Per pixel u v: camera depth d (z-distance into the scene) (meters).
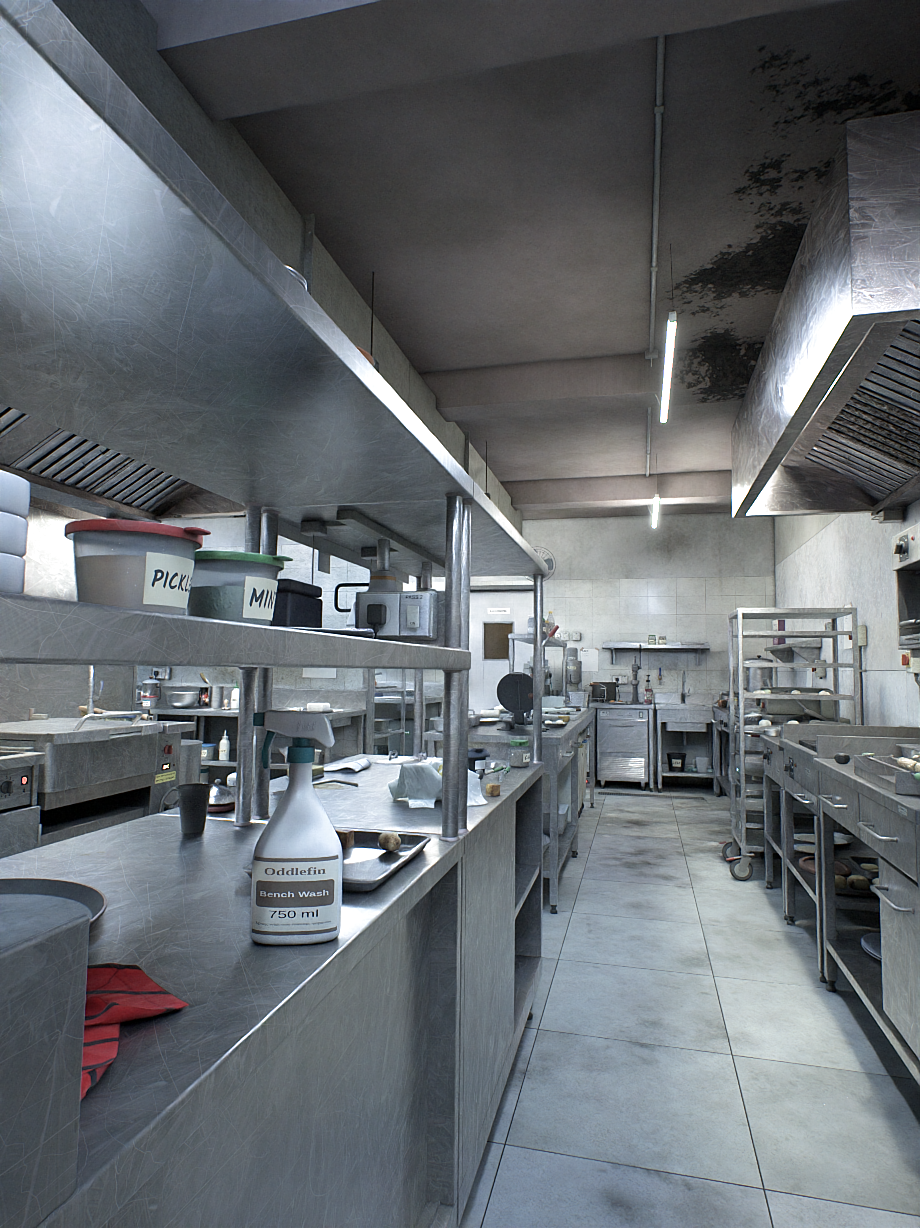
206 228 0.573
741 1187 1.659
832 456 3.725
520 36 1.730
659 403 3.932
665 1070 2.143
